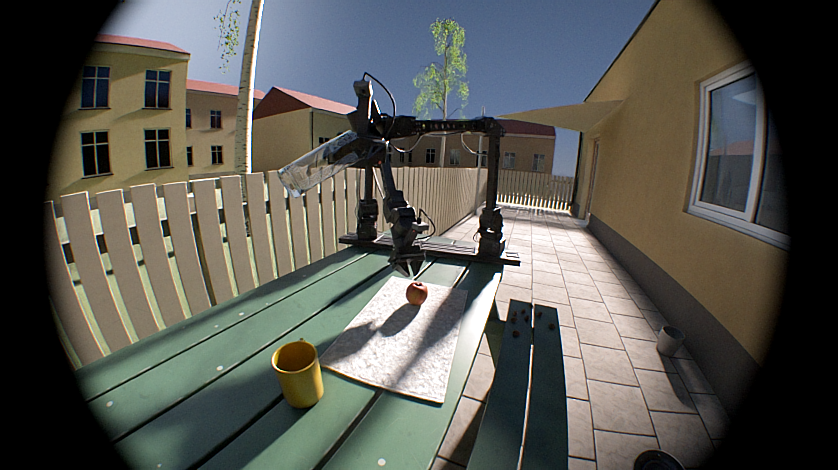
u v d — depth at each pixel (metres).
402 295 0.759
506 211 6.386
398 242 0.748
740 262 0.882
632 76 2.675
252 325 0.557
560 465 0.449
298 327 0.577
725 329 0.899
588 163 5.590
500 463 0.480
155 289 0.701
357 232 1.180
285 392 0.347
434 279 0.885
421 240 1.327
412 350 0.525
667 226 1.852
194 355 0.418
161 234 0.715
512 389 0.720
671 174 1.826
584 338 1.530
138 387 0.291
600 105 3.400
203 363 0.405
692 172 1.517
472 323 0.636
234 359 0.438
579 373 1.223
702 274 1.250
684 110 1.537
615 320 1.706
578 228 4.873
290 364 0.401
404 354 0.512
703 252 1.275
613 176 3.576
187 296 0.827
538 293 2.192
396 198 0.806
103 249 0.525
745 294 0.797
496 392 0.712
